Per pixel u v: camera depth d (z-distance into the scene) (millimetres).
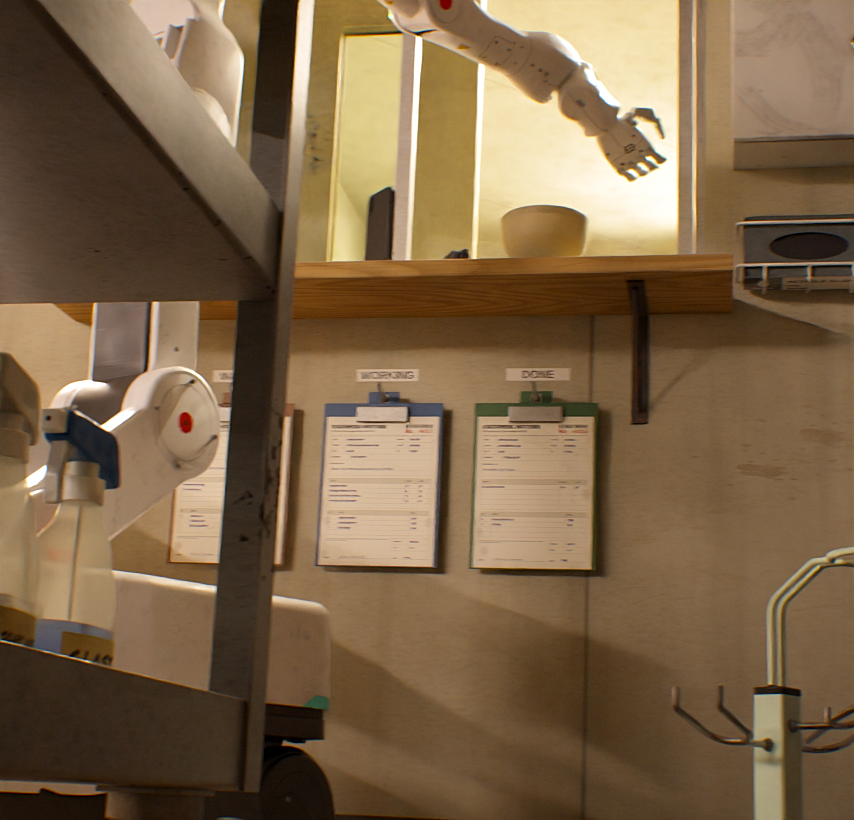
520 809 2728
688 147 3048
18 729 786
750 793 2664
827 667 2692
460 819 2742
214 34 2287
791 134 2795
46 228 1132
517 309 2912
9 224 1128
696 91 3001
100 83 899
